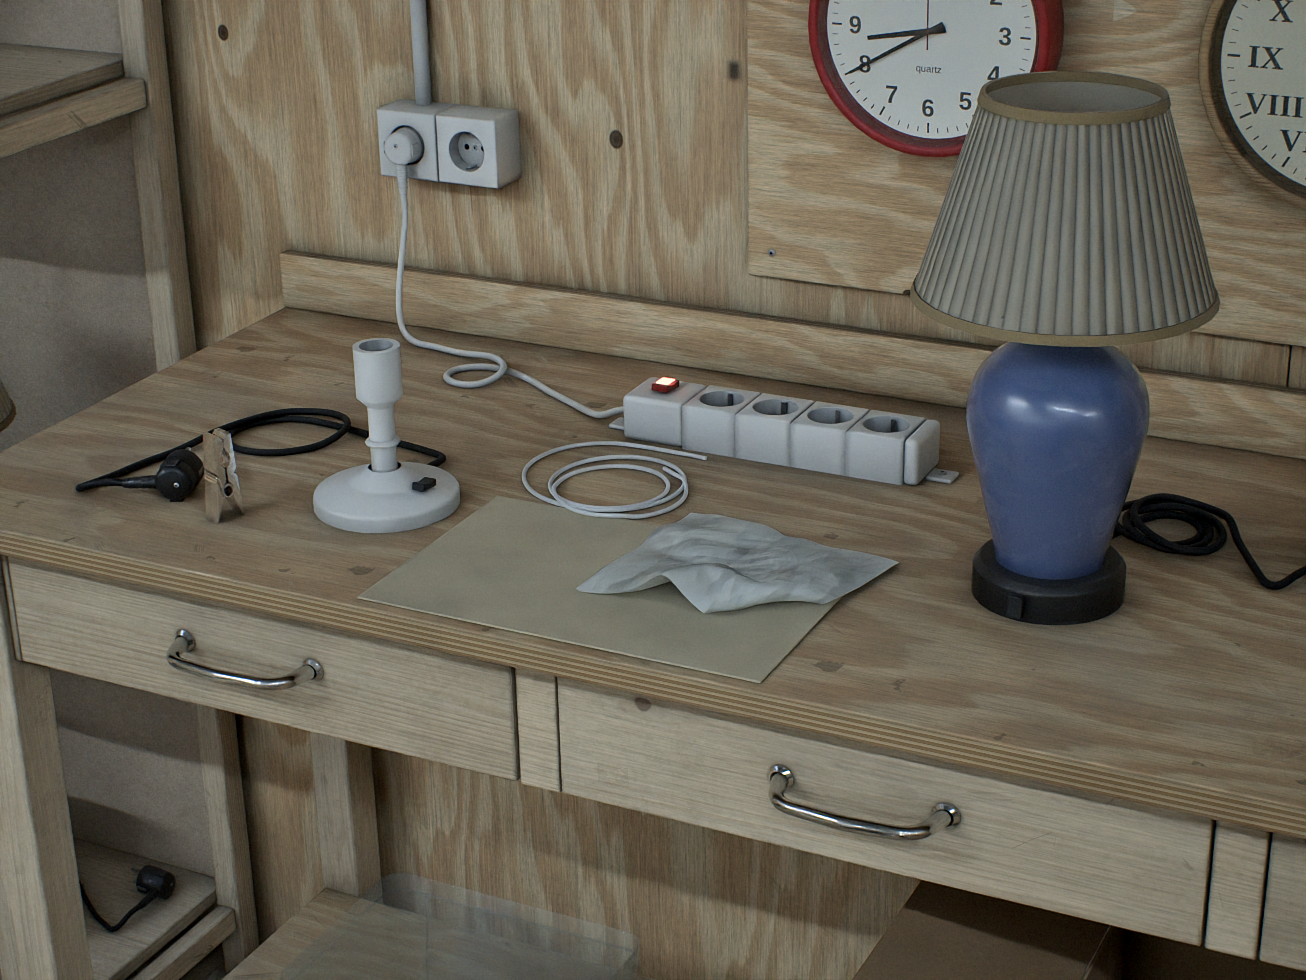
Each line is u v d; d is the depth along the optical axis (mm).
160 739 2740
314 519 1891
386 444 1885
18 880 2087
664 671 1628
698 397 2019
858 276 2104
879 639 1667
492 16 2193
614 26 2138
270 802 2726
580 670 1660
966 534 1836
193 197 2441
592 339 2252
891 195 2059
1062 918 1977
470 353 2245
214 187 2423
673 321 2202
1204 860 1524
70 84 2291
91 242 2501
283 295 2407
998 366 1648
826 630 1682
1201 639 1656
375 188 2329
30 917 2099
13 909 2106
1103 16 1911
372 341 1877
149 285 2450
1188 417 1999
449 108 2232
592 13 2143
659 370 2208
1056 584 1677
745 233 2155
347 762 2527
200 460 1947
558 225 2246
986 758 1530
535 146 2225
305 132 2343
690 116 2136
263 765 2708
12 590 1962
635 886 2514
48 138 2232
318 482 1965
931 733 1543
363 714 1823
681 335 2204
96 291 2524
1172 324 1556
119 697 2746
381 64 2271
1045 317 1543
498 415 2105
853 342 2122
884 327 2125
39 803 2052
